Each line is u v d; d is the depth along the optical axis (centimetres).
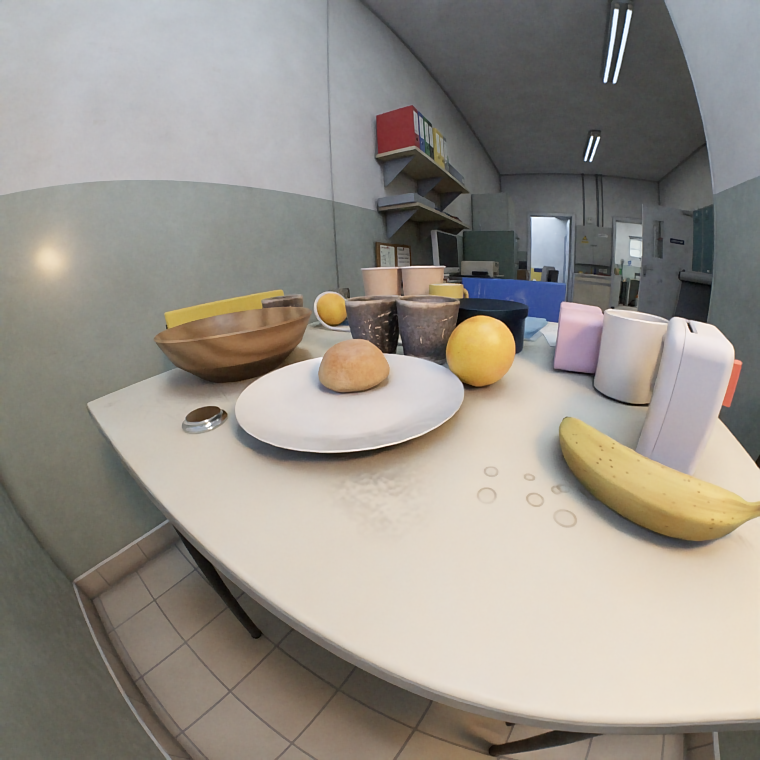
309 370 37.2
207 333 47.5
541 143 350.2
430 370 34.3
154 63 46.9
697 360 11.9
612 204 440.0
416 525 15.3
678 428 13.4
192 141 71.6
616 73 130.2
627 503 12.3
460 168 305.5
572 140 315.1
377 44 135.0
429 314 35.4
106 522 65.4
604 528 12.8
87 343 60.0
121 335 68.9
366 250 170.6
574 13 84.0
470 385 33.4
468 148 328.6
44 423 49.7
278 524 15.5
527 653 7.8
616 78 137.4
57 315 50.9
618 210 437.6
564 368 35.1
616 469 13.4
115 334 67.2
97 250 57.4
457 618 9.9
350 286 163.1
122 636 47.3
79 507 57.8
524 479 17.9
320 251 137.8
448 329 37.1
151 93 52.2
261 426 23.7
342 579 12.2
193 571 77.1
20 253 37.5
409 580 12.0
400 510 16.5
